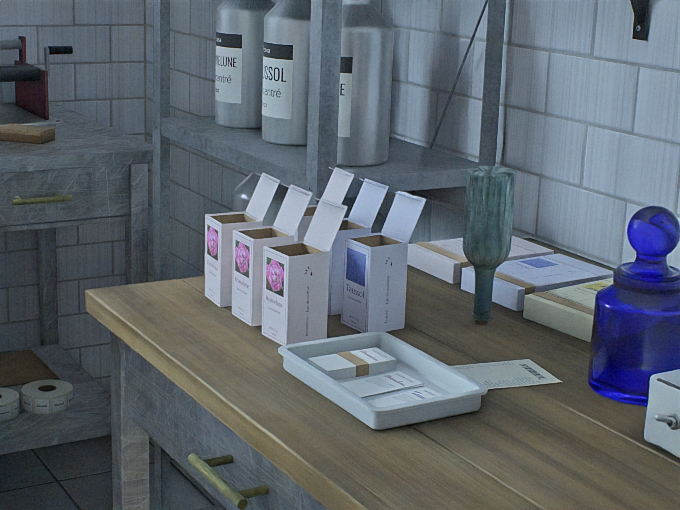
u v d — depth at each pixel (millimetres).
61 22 3269
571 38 1901
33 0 3218
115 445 1679
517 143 2041
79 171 2624
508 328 1549
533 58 1984
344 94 1988
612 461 1166
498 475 1128
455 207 2213
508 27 2031
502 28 2005
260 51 2318
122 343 1623
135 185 2692
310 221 1628
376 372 1364
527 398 1318
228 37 2313
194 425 1440
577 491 1101
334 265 1560
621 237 1851
